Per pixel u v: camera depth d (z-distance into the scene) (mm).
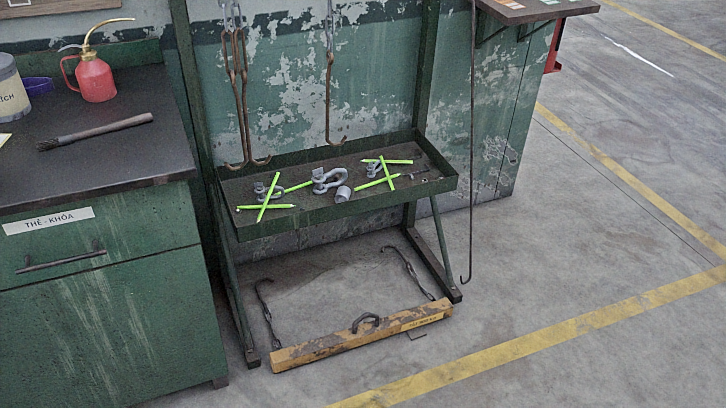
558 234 2299
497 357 1822
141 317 1356
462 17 1820
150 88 1391
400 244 2224
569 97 3224
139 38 1468
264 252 2112
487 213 2390
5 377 1304
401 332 1889
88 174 1110
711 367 1818
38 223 1098
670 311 1997
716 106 3194
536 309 1985
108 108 1310
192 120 1593
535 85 2136
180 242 1264
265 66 1655
